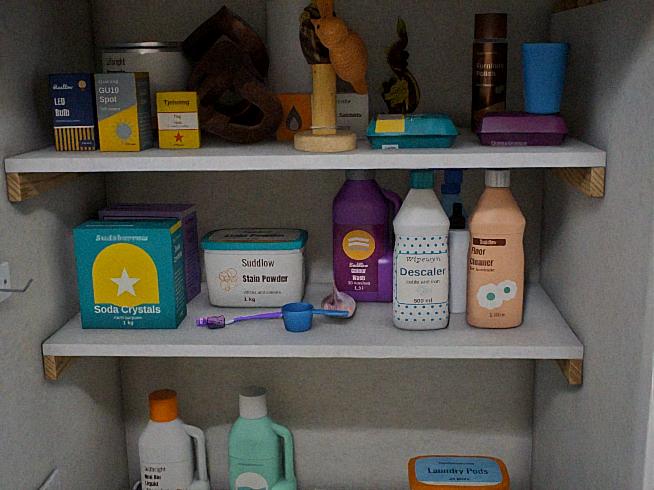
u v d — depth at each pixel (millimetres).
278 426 1553
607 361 1093
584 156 1094
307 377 1643
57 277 1342
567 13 1317
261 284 1418
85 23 1472
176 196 1575
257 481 1546
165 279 1313
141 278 1315
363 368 1631
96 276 1319
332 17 1080
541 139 1172
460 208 1362
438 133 1161
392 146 1173
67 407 1382
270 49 1362
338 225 1431
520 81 1484
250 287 1421
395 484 1684
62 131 1222
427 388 1631
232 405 1668
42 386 1280
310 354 1248
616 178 1049
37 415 1260
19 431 1197
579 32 1239
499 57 1336
